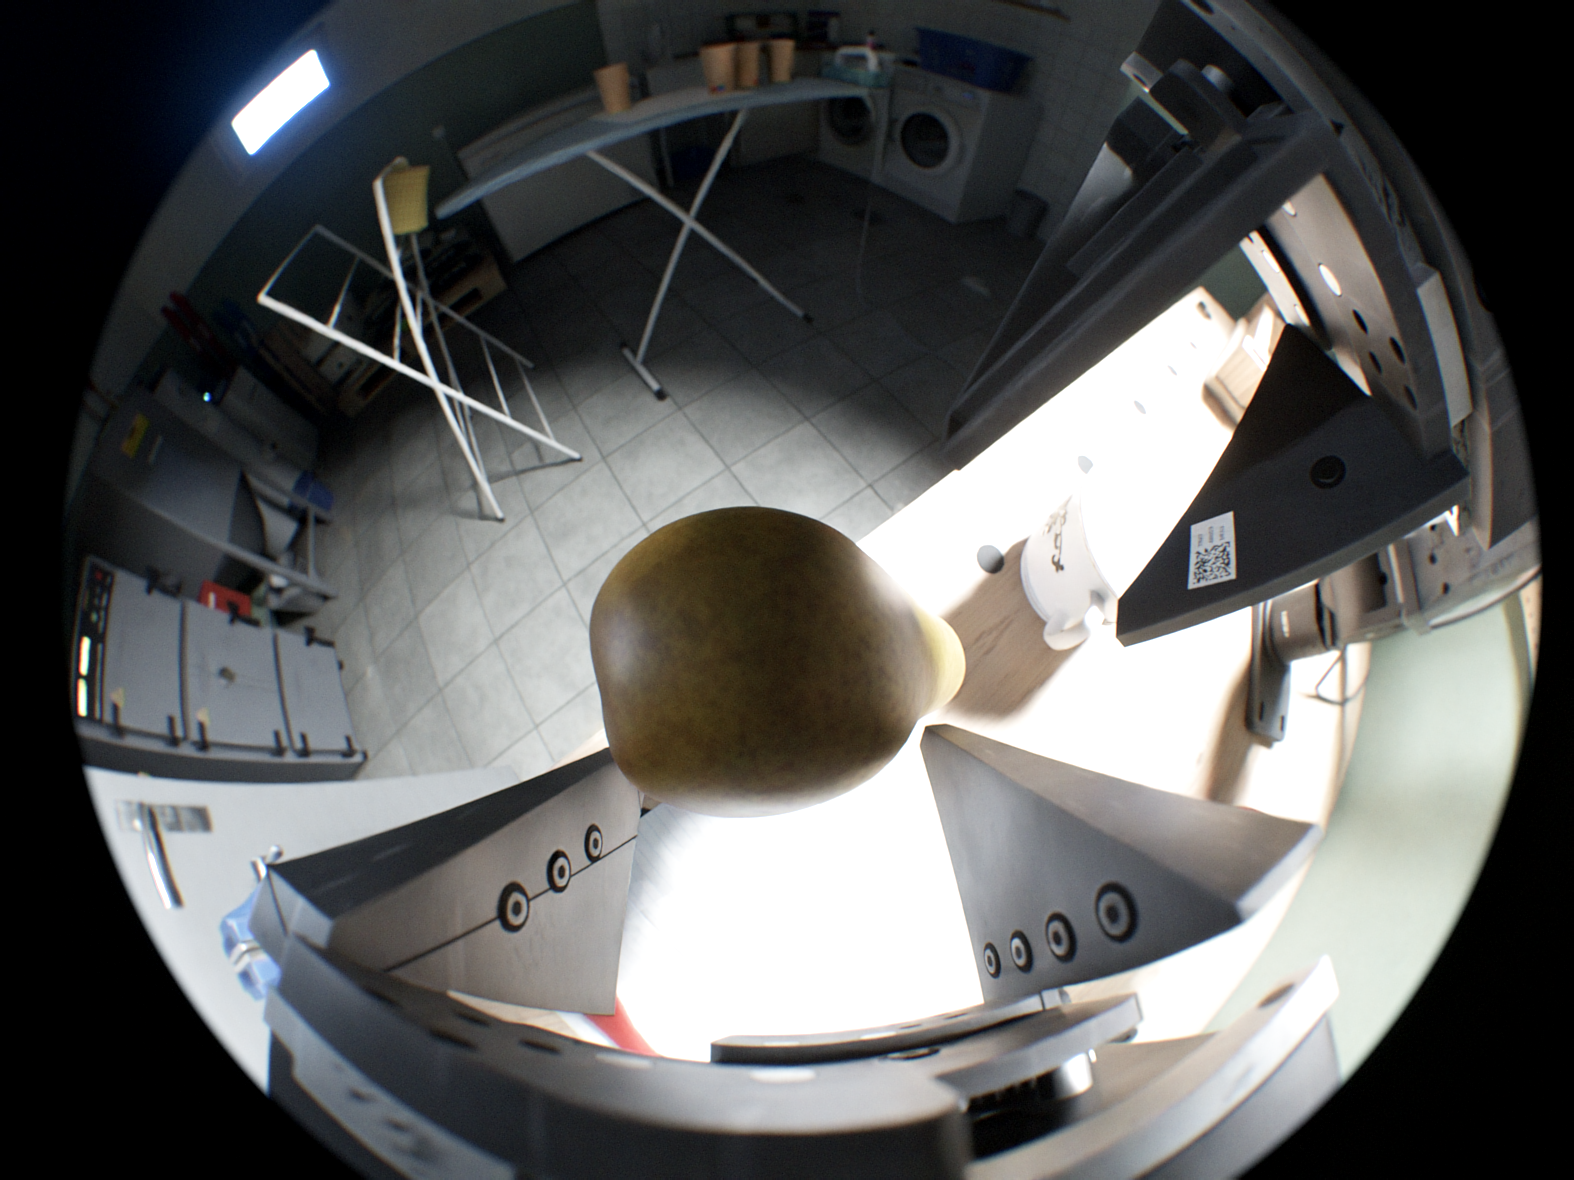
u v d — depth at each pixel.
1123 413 0.267
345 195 0.656
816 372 1.328
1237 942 0.129
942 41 0.779
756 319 1.411
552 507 1.177
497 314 1.501
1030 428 0.256
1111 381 0.277
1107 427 0.261
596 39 0.831
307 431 1.238
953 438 0.060
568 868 0.057
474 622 1.065
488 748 0.957
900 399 1.300
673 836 0.182
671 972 0.156
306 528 1.167
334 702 0.804
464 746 0.953
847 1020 0.148
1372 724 0.148
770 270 1.515
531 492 1.193
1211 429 0.272
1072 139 1.080
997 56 0.720
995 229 1.744
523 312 1.489
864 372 1.332
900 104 1.247
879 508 1.181
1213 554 0.053
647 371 1.333
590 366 1.350
